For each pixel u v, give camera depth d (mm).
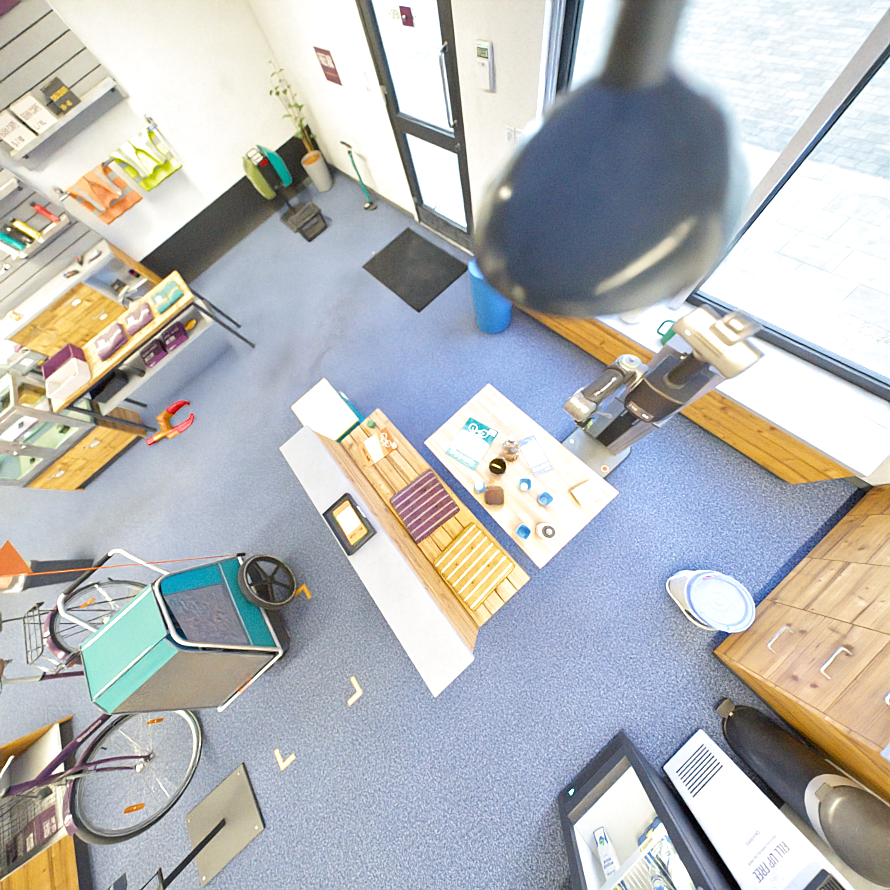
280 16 2703
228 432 3064
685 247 278
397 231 3471
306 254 3740
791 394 1574
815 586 1445
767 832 1086
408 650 1279
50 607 2866
